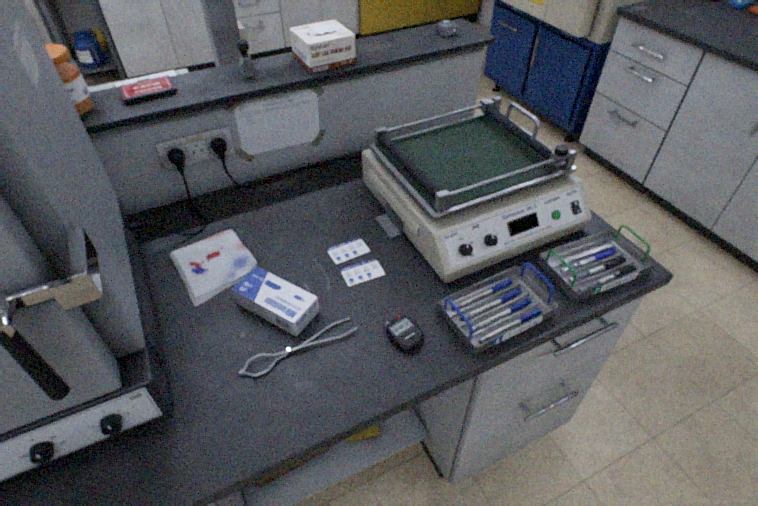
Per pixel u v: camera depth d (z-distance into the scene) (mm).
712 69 1959
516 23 2843
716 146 2043
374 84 1272
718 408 1671
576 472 1521
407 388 848
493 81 3229
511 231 1036
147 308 864
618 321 1139
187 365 883
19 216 541
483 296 986
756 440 1590
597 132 2581
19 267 516
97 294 551
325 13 3626
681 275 2113
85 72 3264
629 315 1148
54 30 3017
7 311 508
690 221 2326
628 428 1622
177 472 748
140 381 720
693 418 1646
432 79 1347
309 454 787
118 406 722
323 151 1334
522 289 1003
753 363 1797
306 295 943
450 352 900
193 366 882
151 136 1095
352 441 1412
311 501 1465
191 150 1150
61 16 3468
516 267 1017
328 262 1068
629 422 1637
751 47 1885
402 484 1498
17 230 514
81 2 3469
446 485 1495
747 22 2073
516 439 1392
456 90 1410
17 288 530
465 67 1372
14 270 515
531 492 1479
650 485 1492
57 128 680
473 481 1503
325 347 909
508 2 2761
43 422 677
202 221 1168
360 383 855
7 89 507
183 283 1026
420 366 879
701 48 1948
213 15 1363
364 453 1387
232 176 1255
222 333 933
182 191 1218
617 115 2387
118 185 1133
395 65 1222
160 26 3191
